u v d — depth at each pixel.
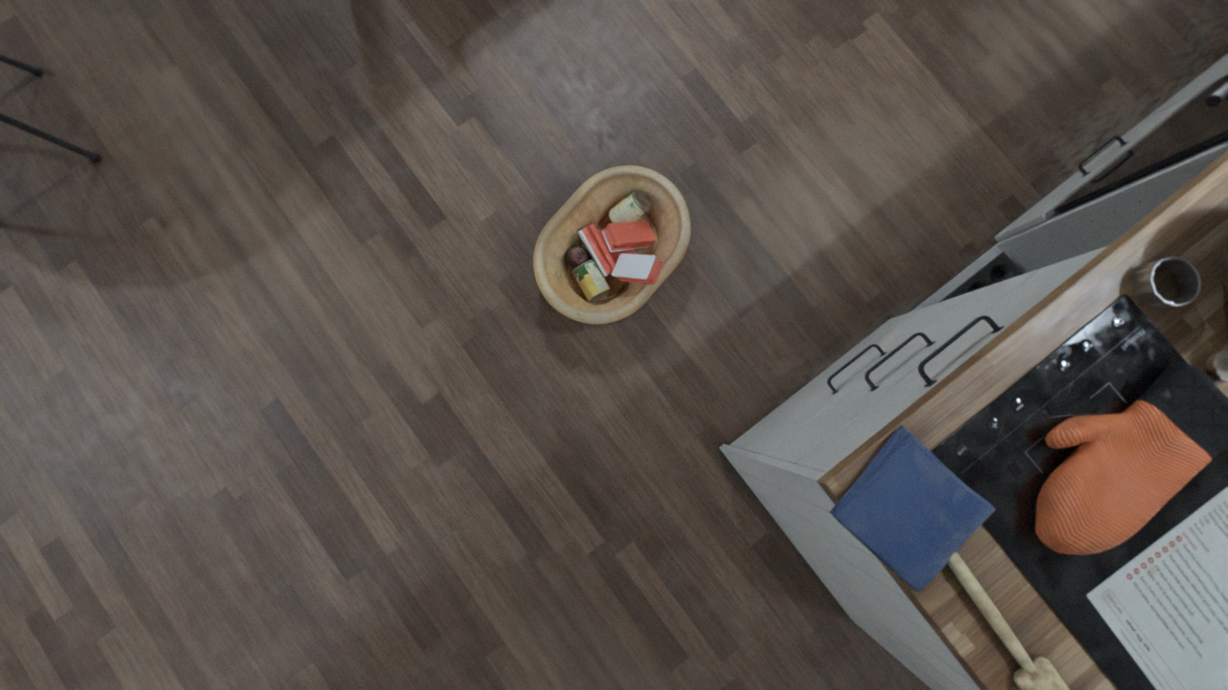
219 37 1.885
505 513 1.700
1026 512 0.804
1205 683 0.776
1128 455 0.791
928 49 1.881
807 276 1.788
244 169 1.830
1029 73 1.871
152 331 1.766
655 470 1.716
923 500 0.800
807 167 1.831
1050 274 1.019
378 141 1.841
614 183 1.706
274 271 1.789
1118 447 0.792
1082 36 1.887
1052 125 1.849
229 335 1.765
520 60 1.876
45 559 1.684
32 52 1.878
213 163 1.832
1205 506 0.804
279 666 1.648
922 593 0.794
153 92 1.862
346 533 1.693
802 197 1.819
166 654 1.652
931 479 0.802
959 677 0.935
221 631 1.659
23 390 1.744
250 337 1.764
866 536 0.795
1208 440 0.774
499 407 1.738
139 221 1.809
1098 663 0.780
